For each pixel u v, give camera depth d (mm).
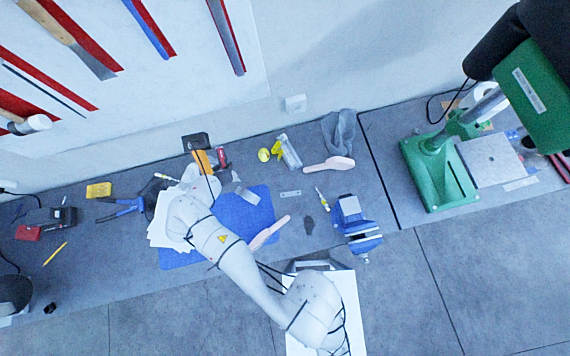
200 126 958
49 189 1168
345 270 994
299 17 599
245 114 953
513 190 987
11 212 1127
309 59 747
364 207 977
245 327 1660
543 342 1478
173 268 980
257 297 368
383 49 784
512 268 1604
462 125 797
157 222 1007
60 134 787
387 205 970
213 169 748
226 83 745
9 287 875
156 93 715
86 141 856
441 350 1517
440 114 1109
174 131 948
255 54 663
